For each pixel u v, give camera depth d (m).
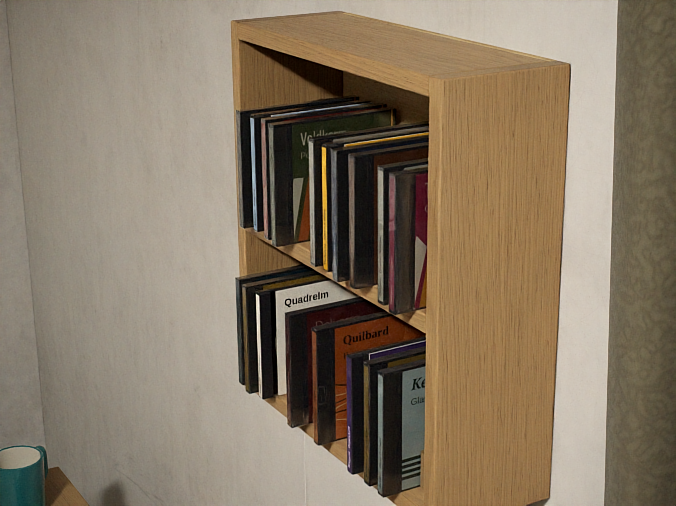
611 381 0.914
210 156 1.789
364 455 1.209
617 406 0.906
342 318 1.325
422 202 1.091
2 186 2.623
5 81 2.567
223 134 1.738
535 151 1.100
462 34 1.225
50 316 2.627
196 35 1.761
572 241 1.134
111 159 2.145
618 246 0.876
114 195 2.163
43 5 2.323
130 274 2.160
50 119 2.402
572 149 1.113
